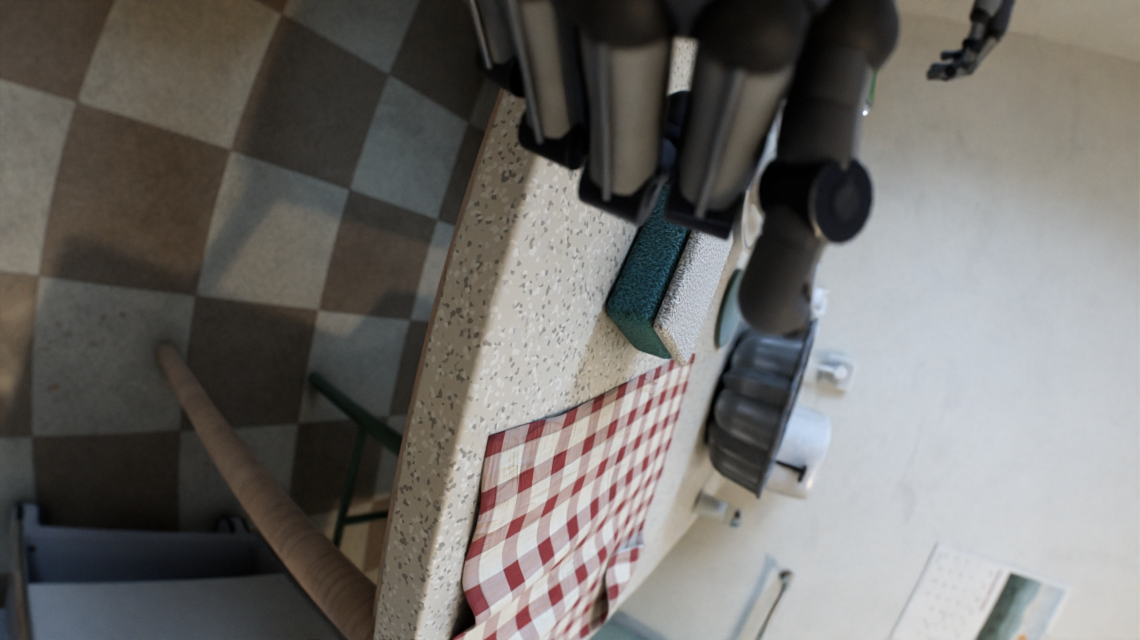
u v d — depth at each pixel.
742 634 1.119
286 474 0.844
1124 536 0.672
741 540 1.160
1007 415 0.872
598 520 0.305
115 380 0.518
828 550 1.048
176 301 0.588
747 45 0.056
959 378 0.942
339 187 0.802
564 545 0.259
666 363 0.347
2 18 0.269
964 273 0.953
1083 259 0.797
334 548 0.324
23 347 0.389
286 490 0.849
